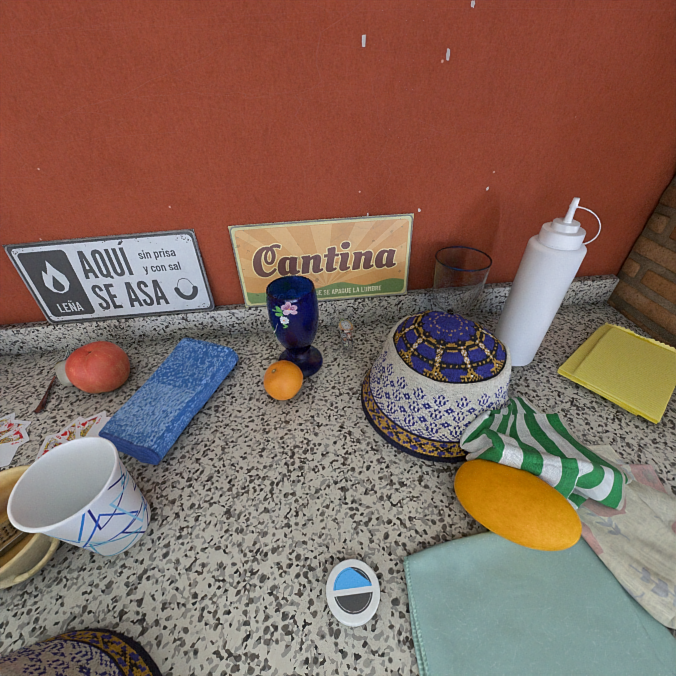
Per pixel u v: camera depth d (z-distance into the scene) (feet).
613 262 2.017
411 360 1.228
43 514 0.958
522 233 1.825
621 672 0.792
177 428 1.391
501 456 1.050
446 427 1.233
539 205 1.726
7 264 1.637
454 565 0.996
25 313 1.832
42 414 1.559
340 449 1.367
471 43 1.256
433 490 1.219
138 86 1.240
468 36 1.241
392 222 1.702
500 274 1.993
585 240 1.894
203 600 0.976
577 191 1.694
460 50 1.268
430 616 0.904
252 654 0.878
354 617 0.891
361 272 1.845
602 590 0.930
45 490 0.986
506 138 1.496
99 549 1.010
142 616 0.947
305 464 1.320
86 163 1.389
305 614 0.944
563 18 1.227
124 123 1.313
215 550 1.084
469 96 1.374
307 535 1.113
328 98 1.333
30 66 1.162
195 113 1.318
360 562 0.996
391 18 1.187
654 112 1.474
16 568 0.943
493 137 1.488
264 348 1.890
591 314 2.040
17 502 0.886
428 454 1.295
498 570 0.984
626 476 1.132
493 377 1.181
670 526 1.041
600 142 1.543
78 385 1.527
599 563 0.983
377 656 0.867
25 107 1.238
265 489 1.244
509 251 1.893
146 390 1.544
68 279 1.700
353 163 1.505
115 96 1.252
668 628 0.875
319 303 1.917
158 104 1.285
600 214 1.794
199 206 1.559
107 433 1.358
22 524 0.832
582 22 1.239
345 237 1.723
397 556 1.054
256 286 1.831
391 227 1.716
